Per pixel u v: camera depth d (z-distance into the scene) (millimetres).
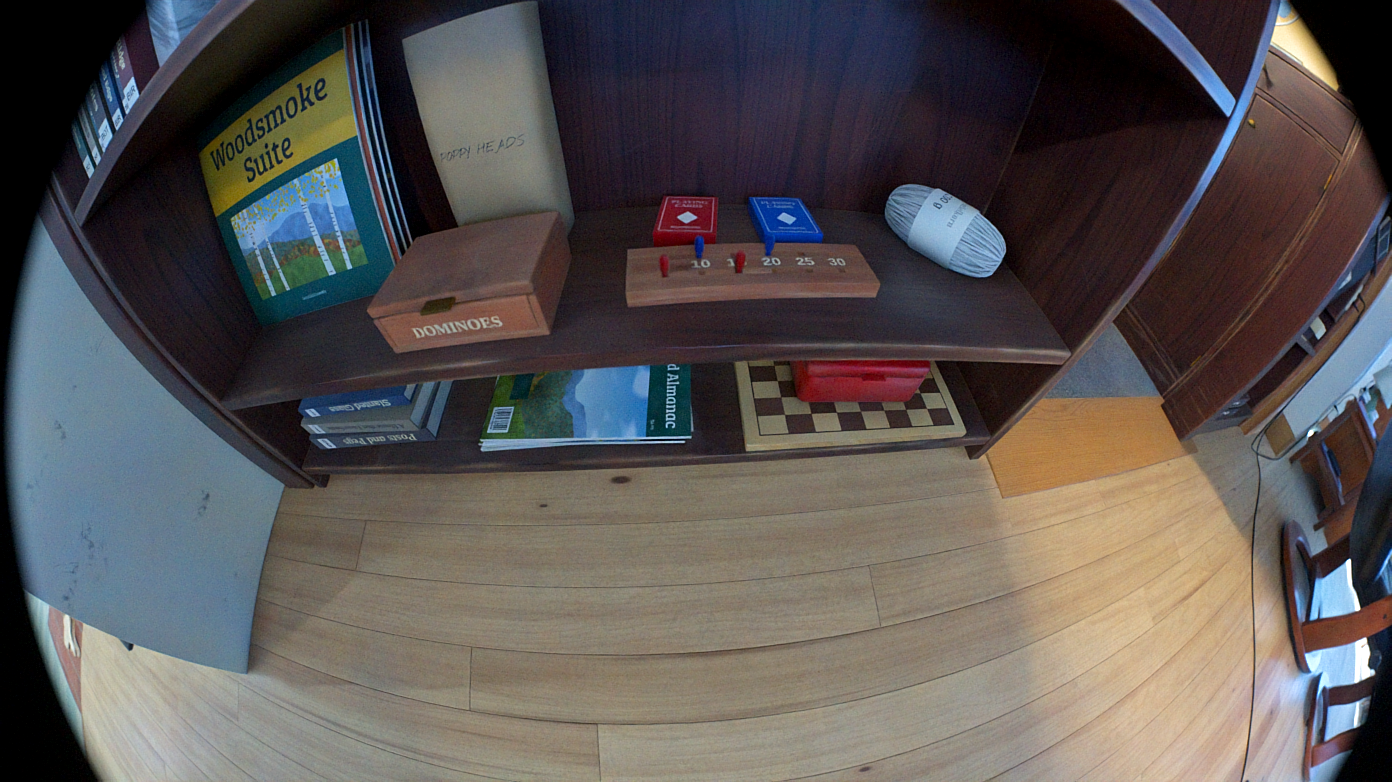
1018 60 263
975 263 364
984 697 377
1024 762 317
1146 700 322
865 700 388
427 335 298
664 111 351
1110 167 236
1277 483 540
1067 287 344
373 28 183
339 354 310
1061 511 520
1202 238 464
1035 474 553
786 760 351
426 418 454
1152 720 298
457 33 187
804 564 481
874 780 332
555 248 327
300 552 422
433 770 301
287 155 214
